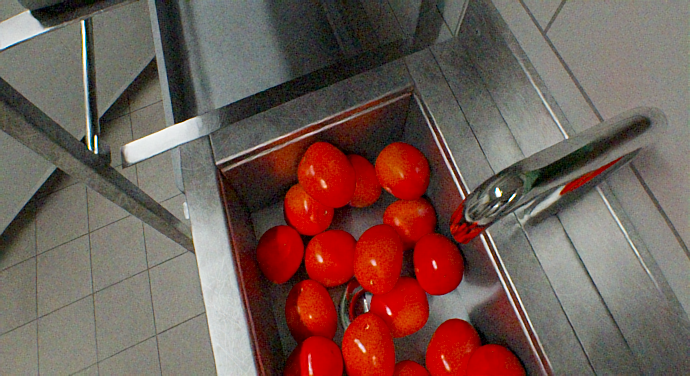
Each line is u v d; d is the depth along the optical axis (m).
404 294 0.372
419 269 0.366
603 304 0.295
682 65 0.196
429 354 0.367
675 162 0.216
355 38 0.660
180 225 0.596
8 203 1.106
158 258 1.172
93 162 0.386
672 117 0.210
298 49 0.733
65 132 0.350
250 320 0.303
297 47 0.735
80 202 1.241
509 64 0.324
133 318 1.104
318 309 0.358
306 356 0.324
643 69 0.219
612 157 0.160
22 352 1.065
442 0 0.423
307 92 0.478
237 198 0.403
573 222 0.303
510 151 0.346
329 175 0.353
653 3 0.202
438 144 0.364
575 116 0.282
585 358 0.281
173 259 1.171
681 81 0.199
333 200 0.363
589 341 0.285
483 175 0.337
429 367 0.363
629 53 0.225
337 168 0.358
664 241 0.239
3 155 1.053
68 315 1.106
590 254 0.295
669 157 0.219
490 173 0.338
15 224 1.212
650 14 0.205
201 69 0.715
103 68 1.222
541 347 0.284
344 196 0.366
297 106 0.363
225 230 0.317
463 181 0.335
